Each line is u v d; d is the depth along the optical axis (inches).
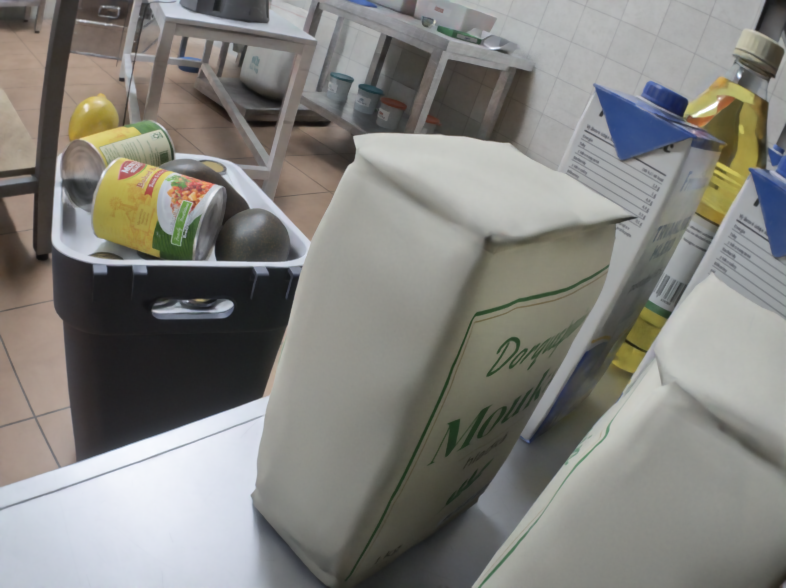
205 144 80.07
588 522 4.66
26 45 99.84
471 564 9.52
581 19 76.64
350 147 98.25
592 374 13.42
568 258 6.86
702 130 11.72
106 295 15.82
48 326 39.79
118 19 101.48
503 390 6.99
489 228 5.45
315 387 7.04
